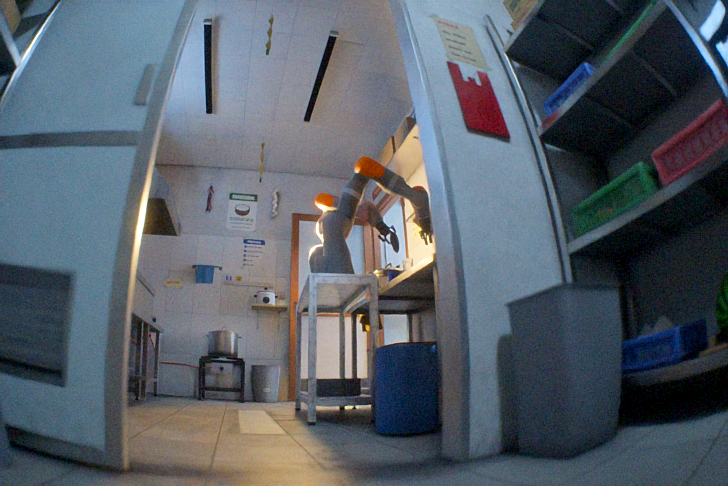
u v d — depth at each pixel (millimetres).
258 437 1423
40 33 892
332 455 1081
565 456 620
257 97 3429
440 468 805
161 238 4227
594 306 727
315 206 4692
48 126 887
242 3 2361
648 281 1003
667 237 874
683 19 380
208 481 727
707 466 180
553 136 1226
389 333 4346
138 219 851
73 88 939
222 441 1273
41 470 531
